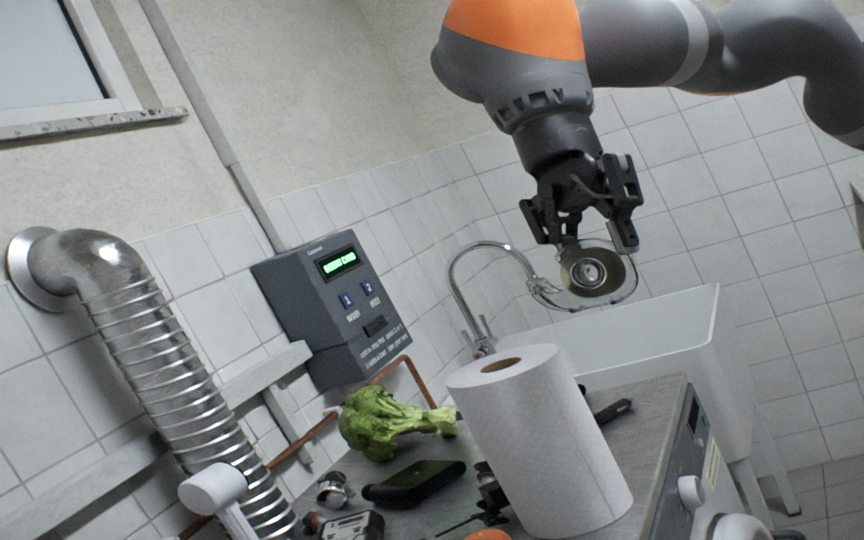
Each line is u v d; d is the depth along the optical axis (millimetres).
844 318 2484
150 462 1173
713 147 2478
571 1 884
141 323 1136
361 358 1629
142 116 1508
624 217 804
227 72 1864
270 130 1924
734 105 2427
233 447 1167
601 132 2566
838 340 2506
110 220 1375
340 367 1627
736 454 1855
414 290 2194
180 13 1792
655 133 2518
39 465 1051
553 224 864
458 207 2683
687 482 1066
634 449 1125
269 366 1503
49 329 1167
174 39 1672
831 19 1034
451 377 984
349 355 1614
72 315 1215
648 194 2572
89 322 1238
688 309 2339
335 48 2405
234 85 1868
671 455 1115
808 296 2502
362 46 2579
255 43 2023
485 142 2681
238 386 1410
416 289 2206
